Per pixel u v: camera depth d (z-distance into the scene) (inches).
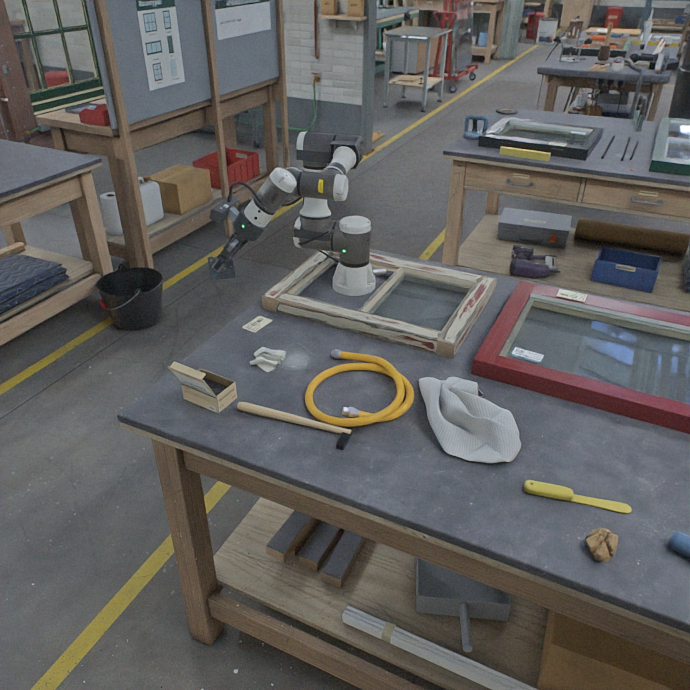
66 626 74.76
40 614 76.06
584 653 55.02
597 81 195.60
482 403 53.26
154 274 134.00
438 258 160.35
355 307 70.26
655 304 123.46
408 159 230.85
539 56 424.02
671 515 45.44
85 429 104.01
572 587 41.02
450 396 53.15
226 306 138.69
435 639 64.32
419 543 49.18
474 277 72.88
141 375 116.77
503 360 58.64
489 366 58.35
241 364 60.73
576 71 185.28
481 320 68.11
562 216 149.83
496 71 378.28
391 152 238.08
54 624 74.98
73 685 69.04
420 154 236.18
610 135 131.20
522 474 48.66
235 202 61.86
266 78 169.36
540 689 59.46
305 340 64.44
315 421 52.60
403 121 277.44
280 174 57.53
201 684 69.10
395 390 57.47
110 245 146.92
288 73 232.96
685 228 177.60
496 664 62.25
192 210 162.90
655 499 46.70
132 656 71.71
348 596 68.32
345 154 64.42
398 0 402.97
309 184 60.38
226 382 56.02
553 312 69.68
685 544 41.88
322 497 47.82
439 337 62.01
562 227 144.19
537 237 145.56
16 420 105.82
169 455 56.90
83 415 107.00
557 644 55.66
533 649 63.60
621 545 43.15
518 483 47.85
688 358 62.29
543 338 65.15
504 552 42.51
